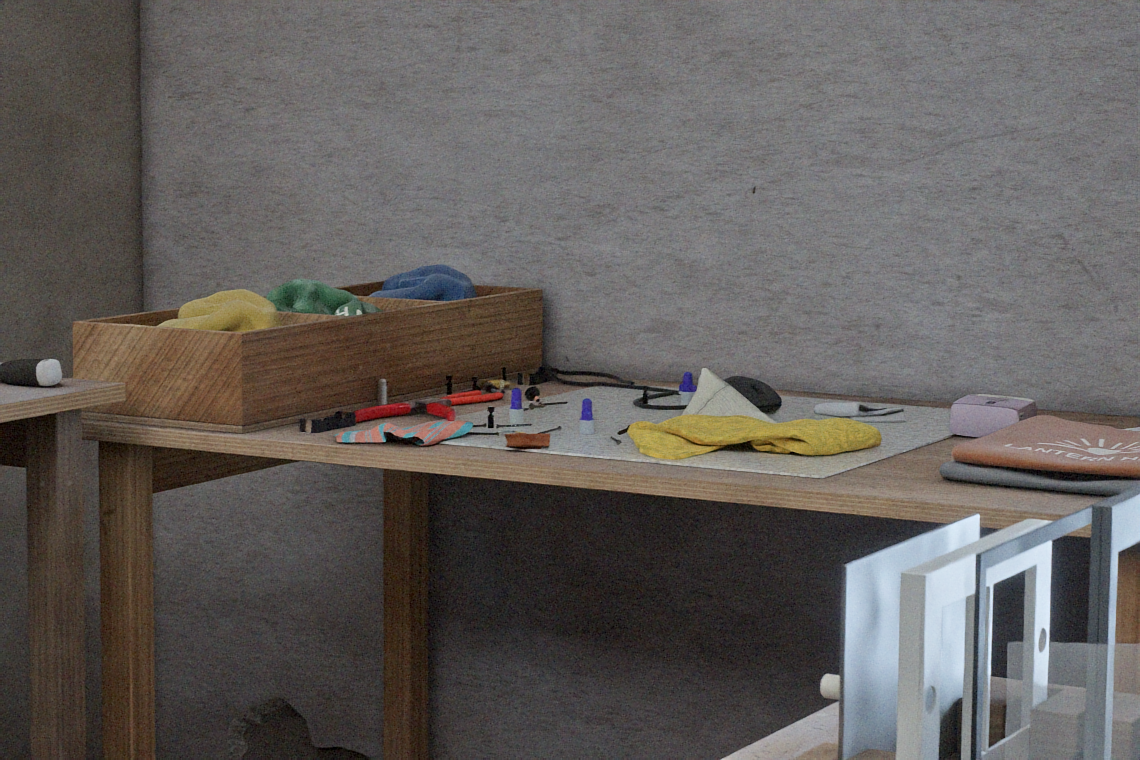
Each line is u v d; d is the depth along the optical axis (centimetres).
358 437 324.9
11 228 399.7
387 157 402.7
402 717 401.7
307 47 407.6
